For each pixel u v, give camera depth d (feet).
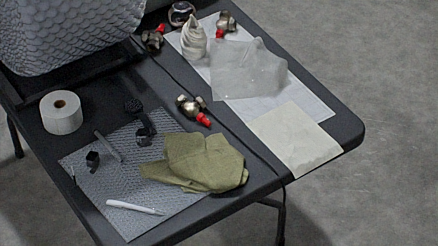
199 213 6.237
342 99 10.120
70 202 6.370
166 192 6.379
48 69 6.618
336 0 11.451
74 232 8.782
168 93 7.126
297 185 9.198
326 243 8.659
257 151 6.661
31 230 8.804
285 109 6.976
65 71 7.327
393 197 9.070
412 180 9.233
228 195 6.354
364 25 11.078
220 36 7.569
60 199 9.089
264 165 6.558
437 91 10.203
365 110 9.988
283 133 6.787
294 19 11.176
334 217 8.890
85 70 7.334
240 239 8.703
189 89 7.158
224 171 6.386
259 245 8.649
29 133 6.816
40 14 5.823
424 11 11.272
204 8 7.918
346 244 8.648
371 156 9.482
